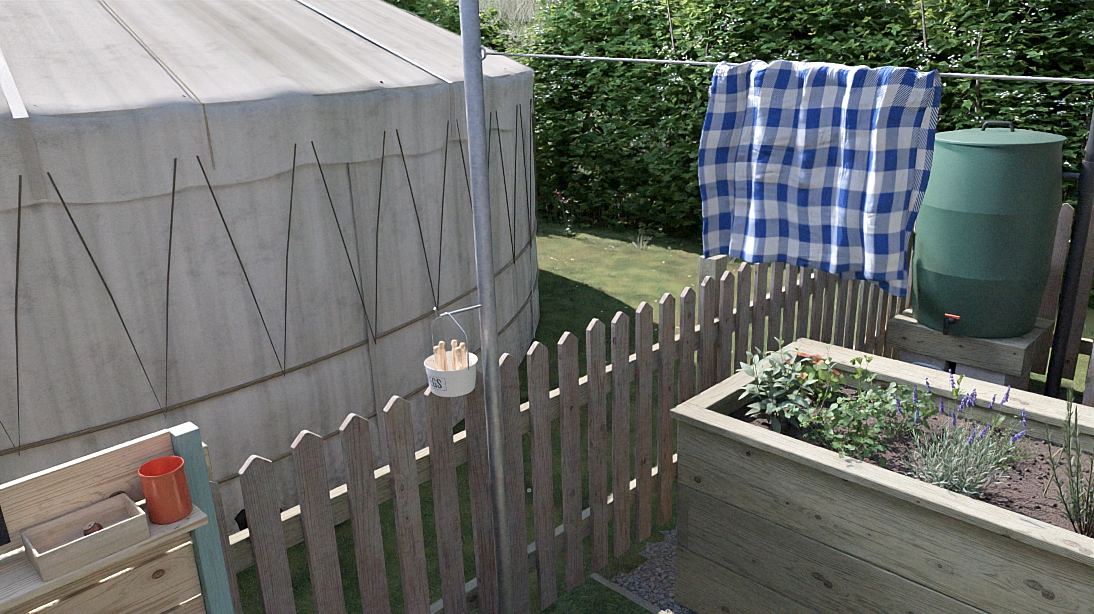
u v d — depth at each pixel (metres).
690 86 7.089
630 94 7.407
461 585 2.237
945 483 2.026
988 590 1.867
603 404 2.540
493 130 3.993
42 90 2.423
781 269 3.204
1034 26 4.964
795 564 2.242
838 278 3.647
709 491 2.400
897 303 4.223
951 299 3.631
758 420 2.491
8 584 1.306
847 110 1.206
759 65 1.303
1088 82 1.003
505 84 4.044
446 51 4.081
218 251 2.731
